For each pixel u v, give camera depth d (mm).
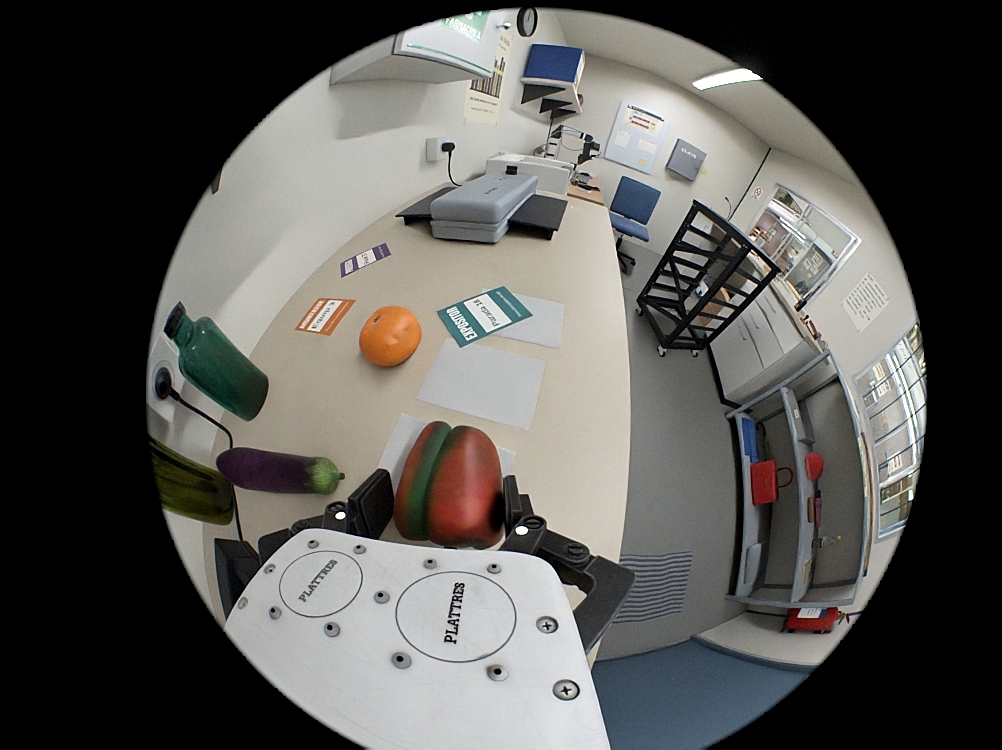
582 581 68
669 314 1350
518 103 582
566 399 230
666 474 1150
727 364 1408
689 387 1477
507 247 347
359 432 179
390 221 371
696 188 1544
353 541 51
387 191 352
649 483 1113
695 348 1560
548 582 51
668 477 1143
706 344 1530
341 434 173
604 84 705
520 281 304
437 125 322
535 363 244
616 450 214
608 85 707
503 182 347
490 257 325
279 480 107
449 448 127
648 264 2271
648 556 919
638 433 1238
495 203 274
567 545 81
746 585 738
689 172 1358
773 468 923
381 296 257
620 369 260
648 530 994
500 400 218
